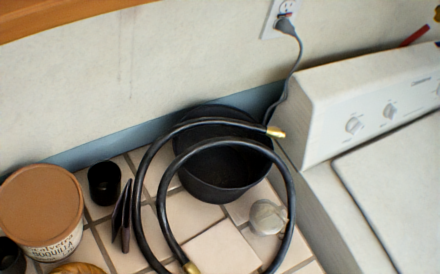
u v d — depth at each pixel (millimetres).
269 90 829
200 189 693
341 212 746
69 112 606
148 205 736
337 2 644
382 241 714
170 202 743
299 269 711
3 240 616
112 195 690
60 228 580
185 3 513
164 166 774
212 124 680
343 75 698
